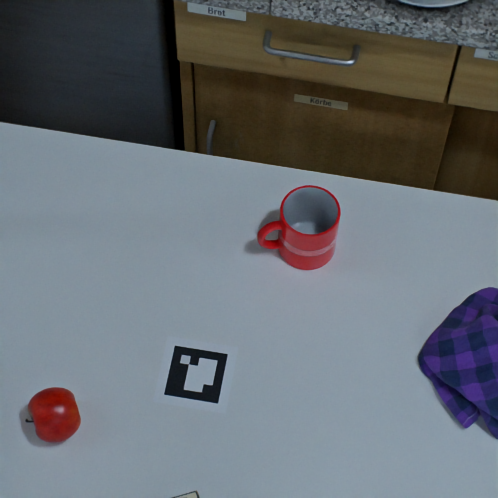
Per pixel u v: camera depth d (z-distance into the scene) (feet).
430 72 5.855
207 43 5.995
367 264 5.608
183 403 5.270
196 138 6.912
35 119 6.980
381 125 6.425
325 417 5.244
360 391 5.303
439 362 5.244
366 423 5.232
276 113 6.514
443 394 5.245
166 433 5.203
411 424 5.231
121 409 5.255
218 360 5.369
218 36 5.932
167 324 5.453
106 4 5.983
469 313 5.372
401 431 5.215
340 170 6.858
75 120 6.909
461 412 5.180
